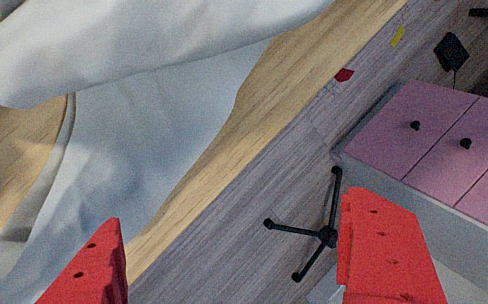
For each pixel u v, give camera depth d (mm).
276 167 1468
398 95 1485
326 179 1620
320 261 1787
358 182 1585
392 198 1428
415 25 1548
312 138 1503
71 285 80
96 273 83
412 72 1635
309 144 1506
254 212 1495
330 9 222
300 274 1689
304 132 1473
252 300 1661
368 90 1553
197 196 223
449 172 1197
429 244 1524
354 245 86
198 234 1403
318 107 1462
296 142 1472
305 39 221
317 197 1632
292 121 1427
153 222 216
